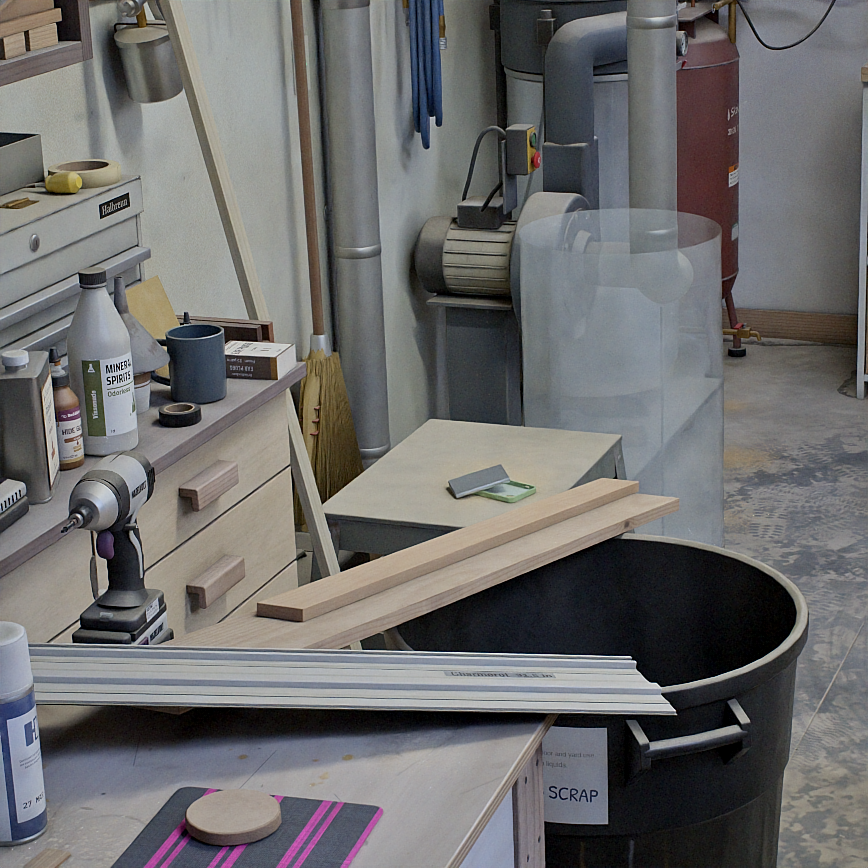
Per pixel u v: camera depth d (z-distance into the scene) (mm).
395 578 2736
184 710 2230
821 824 3798
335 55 4633
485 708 2253
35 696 2167
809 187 6462
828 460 5582
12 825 2069
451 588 2735
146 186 4069
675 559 3184
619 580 3223
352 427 4802
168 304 3411
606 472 4327
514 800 2296
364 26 4626
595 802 2761
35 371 2791
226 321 3457
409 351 5309
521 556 2934
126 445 3001
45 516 2780
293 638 2465
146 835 2081
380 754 2226
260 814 2081
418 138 5253
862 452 5630
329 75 4658
